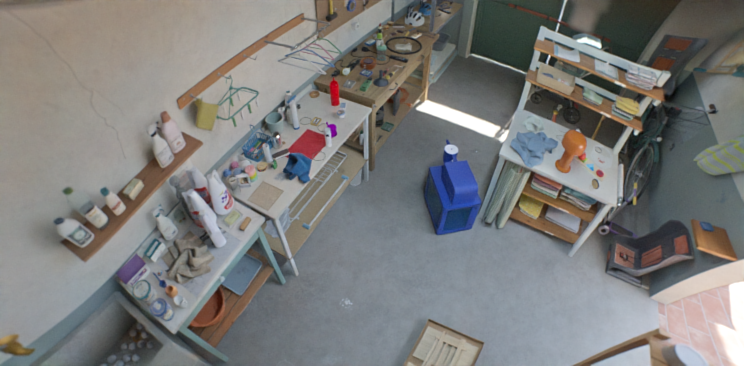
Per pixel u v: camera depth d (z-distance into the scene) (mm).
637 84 2026
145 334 1873
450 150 2885
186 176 2085
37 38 1123
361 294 2744
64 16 1154
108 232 1456
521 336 2489
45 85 1176
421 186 3438
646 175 3602
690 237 2338
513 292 2738
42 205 1308
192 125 1983
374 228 3135
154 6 1405
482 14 4532
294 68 2690
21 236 1296
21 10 1083
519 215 3072
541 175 2696
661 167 3299
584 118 4233
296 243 2681
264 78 2425
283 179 2356
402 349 2460
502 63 4912
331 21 2797
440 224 2947
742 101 2587
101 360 1794
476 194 2737
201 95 1953
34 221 1308
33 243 1336
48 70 1168
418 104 4234
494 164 3638
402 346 2475
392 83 2990
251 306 2639
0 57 1083
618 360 2300
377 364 2384
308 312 2634
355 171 3144
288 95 2611
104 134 1436
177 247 1939
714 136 2655
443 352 2384
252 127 2532
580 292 2700
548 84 2382
